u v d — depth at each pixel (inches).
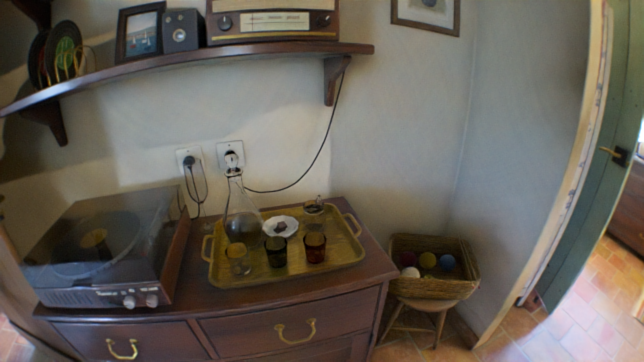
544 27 20.29
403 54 30.11
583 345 32.19
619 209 57.57
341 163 34.48
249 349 22.46
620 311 35.13
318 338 24.66
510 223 31.75
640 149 54.31
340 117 31.59
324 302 22.02
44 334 20.46
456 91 34.89
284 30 19.27
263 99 27.83
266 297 19.67
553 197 24.41
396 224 42.70
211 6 16.47
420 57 30.91
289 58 26.61
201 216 31.56
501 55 28.11
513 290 31.55
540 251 29.07
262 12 18.01
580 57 17.18
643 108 19.90
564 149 22.12
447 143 38.60
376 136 34.27
